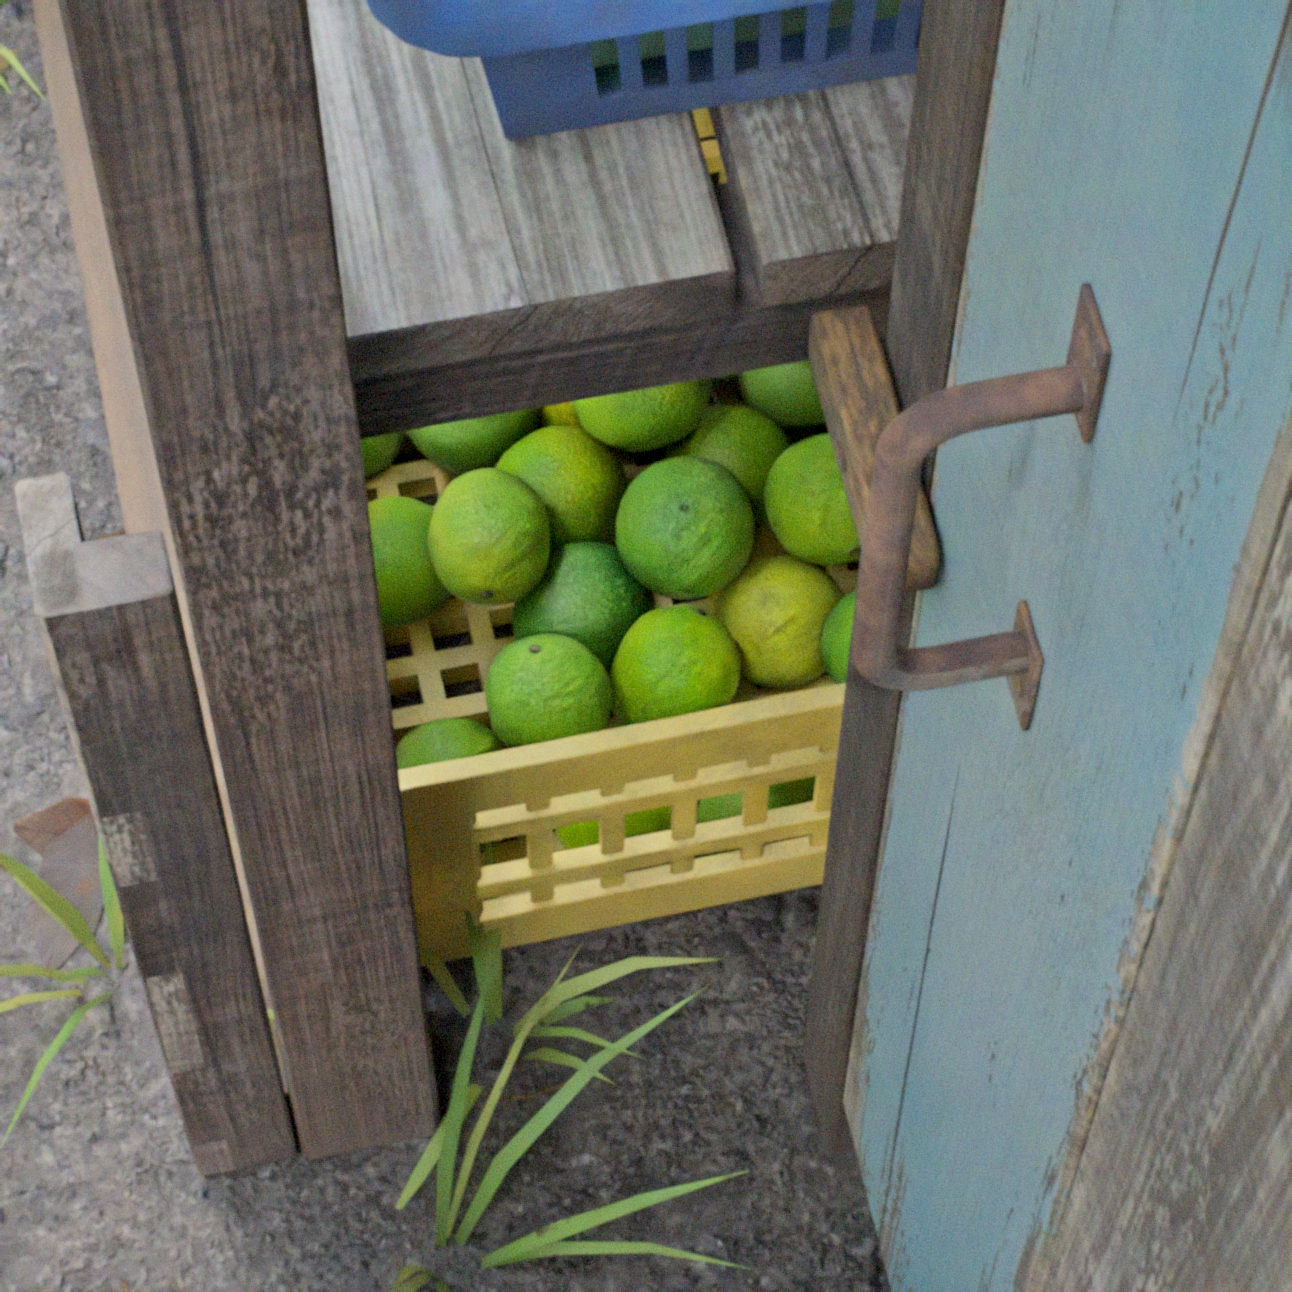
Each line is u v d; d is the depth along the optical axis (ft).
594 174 3.328
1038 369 2.535
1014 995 3.049
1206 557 2.194
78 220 5.057
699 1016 4.582
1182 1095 2.516
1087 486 2.458
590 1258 4.440
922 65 2.724
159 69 2.596
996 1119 3.238
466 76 3.375
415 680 4.757
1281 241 1.930
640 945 4.624
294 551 3.220
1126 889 2.568
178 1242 4.445
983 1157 3.339
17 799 4.707
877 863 3.670
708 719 4.181
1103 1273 2.897
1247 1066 2.325
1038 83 2.384
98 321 4.984
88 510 4.898
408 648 4.809
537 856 4.386
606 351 3.386
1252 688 2.148
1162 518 2.279
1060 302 2.436
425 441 4.757
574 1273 4.432
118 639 3.296
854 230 3.302
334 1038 4.180
